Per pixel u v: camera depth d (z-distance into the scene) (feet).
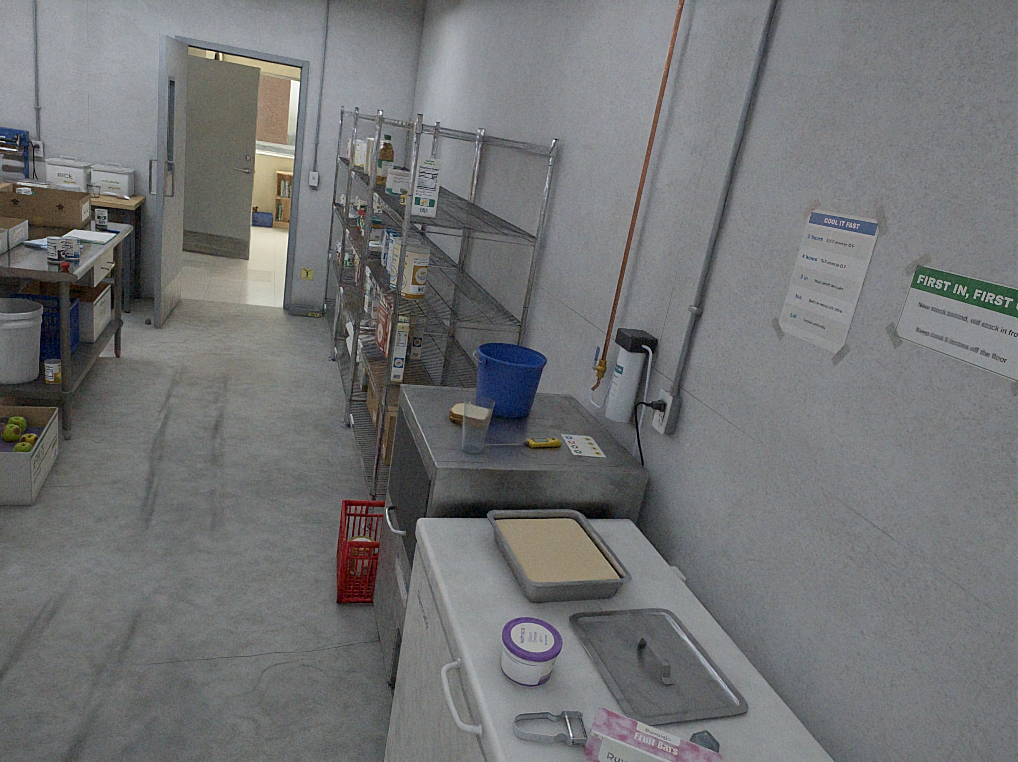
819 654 5.030
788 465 5.438
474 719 4.331
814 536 5.144
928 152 4.448
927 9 4.519
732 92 6.400
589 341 8.862
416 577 6.091
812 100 5.438
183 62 18.646
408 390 7.877
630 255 8.003
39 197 13.864
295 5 19.550
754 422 5.839
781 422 5.539
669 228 7.261
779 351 5.611
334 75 20.392
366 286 15.402
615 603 5.453
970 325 4.111
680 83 7.235
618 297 7.994
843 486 4.920
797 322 5.438
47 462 11.042
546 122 10.736
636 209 7.698
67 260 11.921
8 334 11.617
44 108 18.783
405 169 20.491
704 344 6.564
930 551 4.264
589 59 9.393
